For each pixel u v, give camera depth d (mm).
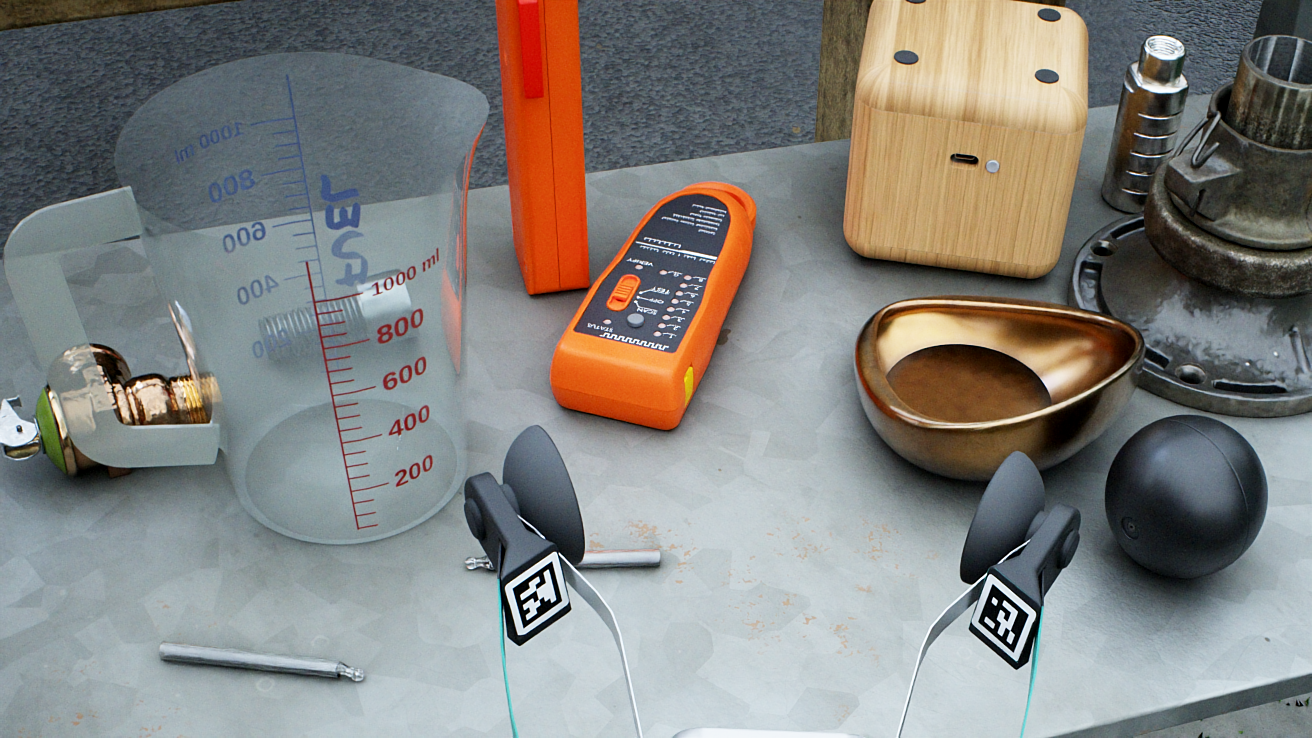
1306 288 768
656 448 740
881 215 806
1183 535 673
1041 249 813
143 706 630
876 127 771
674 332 741
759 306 807
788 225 849
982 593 473
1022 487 481
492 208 839
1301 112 724
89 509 691
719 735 331
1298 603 712
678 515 715
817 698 659
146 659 644
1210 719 1678
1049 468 752
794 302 811
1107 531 730
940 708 661
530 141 734
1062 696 669
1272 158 733
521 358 770
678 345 736
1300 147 738
